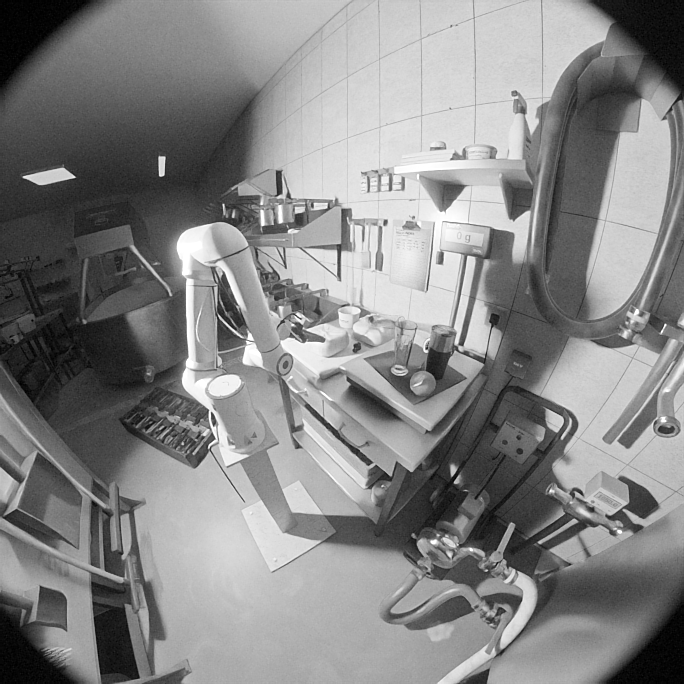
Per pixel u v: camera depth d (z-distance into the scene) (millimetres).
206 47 743
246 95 1431
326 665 493
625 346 457
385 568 886
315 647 560
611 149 307
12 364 2316
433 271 984
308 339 860
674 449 334
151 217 4127
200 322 573
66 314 3253
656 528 237
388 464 713
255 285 548
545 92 355
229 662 459
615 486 420
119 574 654
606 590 233
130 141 1630
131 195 3597
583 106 296
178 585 708
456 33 409
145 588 643
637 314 328
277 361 695
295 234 1075
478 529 919
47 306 2892
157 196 4008
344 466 1224
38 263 2671
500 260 735
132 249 1607
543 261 525
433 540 743
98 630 365
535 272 516
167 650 434
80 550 453
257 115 1558
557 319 521
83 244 1259
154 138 1775
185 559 836
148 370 1964
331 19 664
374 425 703
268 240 1232
